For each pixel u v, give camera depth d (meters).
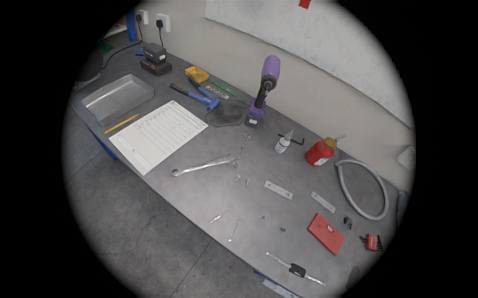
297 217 0.480
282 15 0.494
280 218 0.468
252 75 0.736
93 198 1.085
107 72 0.698
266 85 0.448
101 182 1.169
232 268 1.039
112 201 1.113
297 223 0.469
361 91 0.514
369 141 0.619
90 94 0.596
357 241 0.465
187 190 0.462
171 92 0.692
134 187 1.214
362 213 0.514
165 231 1.089
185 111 0.640
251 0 0.507
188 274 0.965
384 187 0.606
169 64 0.754
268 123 0.700
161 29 0.790
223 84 0.802
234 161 0.551
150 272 0.918
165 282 0.905
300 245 0.432
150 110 0.608
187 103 0.671
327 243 0.436
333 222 0.491
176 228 1.117
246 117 0.634
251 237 0.423
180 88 0.687
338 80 0.547
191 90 0.726
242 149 0.581
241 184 0.507
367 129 0.594
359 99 0.544
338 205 0.531
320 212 0.504
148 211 1.139
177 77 0.765
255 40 0.618
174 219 1.149
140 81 0.652
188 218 0.419
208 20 0.658
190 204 0.441
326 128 0.702
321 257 0.421
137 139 0.522
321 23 0.449
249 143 0.612
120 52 0.823
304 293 0.358
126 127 0.540
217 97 0.733
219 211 0.446
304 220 0.478
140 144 0.514
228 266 1.042
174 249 1.035
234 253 0.392
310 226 0.458
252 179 0.525
